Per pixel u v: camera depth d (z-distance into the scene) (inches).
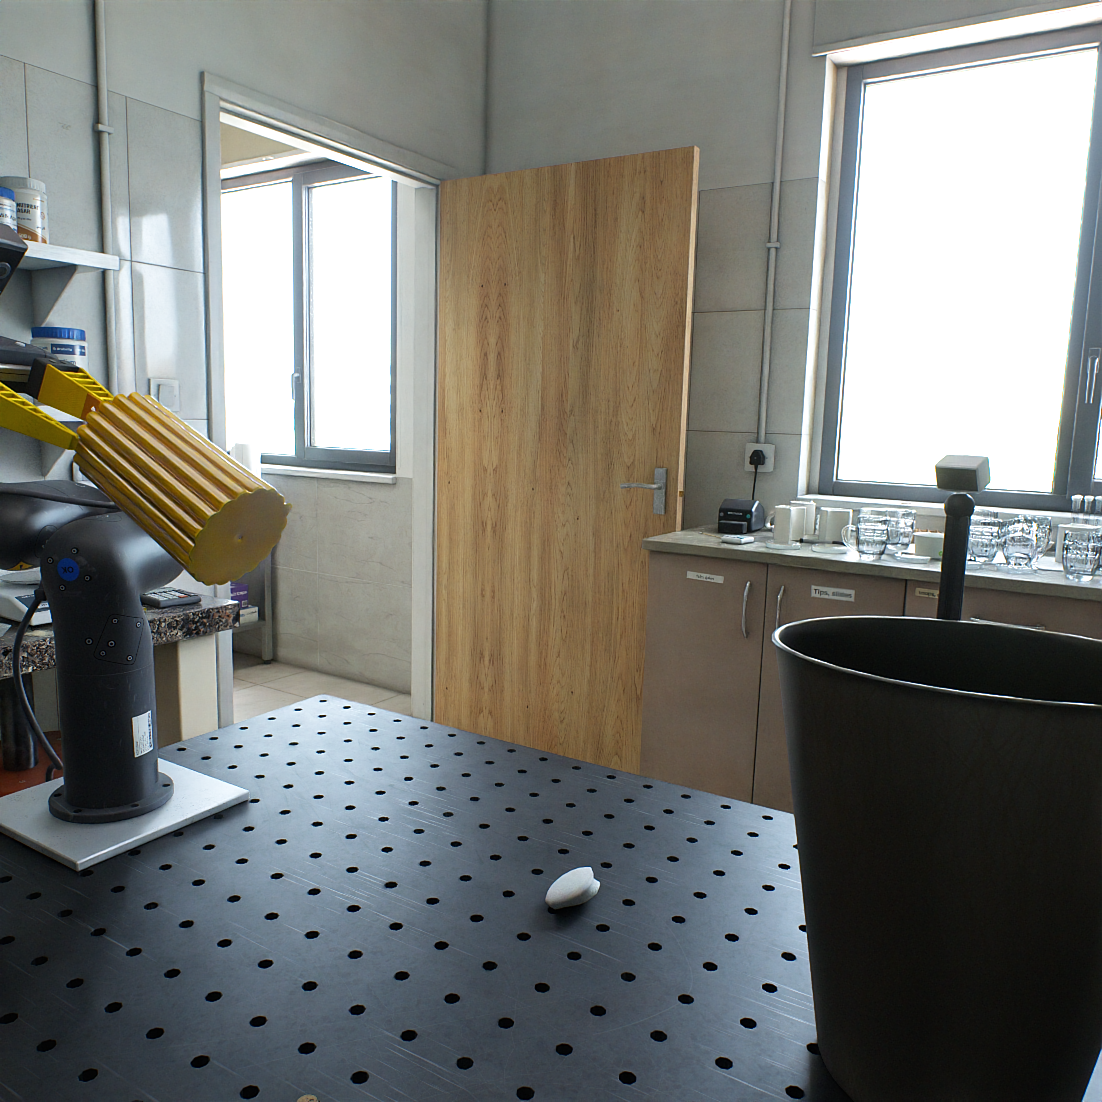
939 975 20.70
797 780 23.32
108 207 85.90
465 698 135.00
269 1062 23.85
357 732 48.84
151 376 92.58
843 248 113.05
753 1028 25.76
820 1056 24.67
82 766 36.52
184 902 31.50
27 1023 25.01
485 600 130.92
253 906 31.39
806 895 23.88
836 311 114.39
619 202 112.73
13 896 31.49
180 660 77.16
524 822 38.57
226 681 104.04
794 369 113.44
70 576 34.97
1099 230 97.43
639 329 113.27
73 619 35.50
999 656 26.01
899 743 20.28
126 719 36.81
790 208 111.45
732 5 112.45
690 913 31.76
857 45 104.12
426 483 136.60
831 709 21.45
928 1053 21.17
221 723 104.06
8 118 78.22
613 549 118.81
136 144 88.47
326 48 107.27
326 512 161.85
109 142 86.14
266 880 33.17
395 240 151.14
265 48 99.98
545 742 128.15
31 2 78.72
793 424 114.30
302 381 166.92
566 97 126.51
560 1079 23.56
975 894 20.02
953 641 26.43
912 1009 21.19
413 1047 24.60
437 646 136.74
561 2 125.26
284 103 102.32
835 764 21.63
